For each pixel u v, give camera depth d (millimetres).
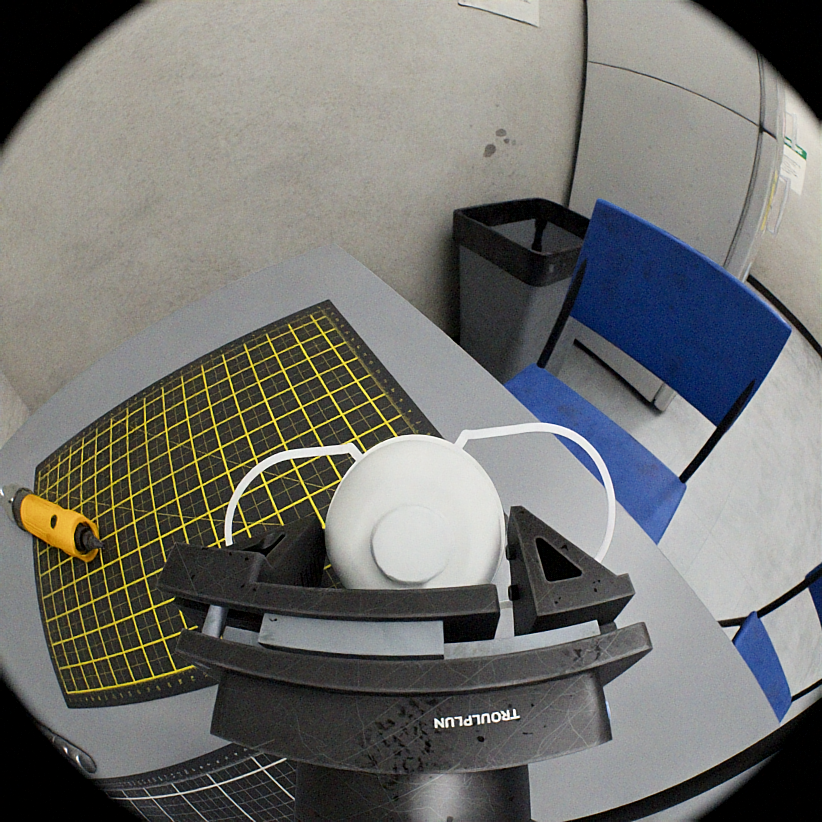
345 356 318
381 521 104
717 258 695
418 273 1002
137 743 90
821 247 1115
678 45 279
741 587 725
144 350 344
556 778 108
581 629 62
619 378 1322
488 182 885
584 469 247
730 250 645
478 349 1114
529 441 264
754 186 440
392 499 113
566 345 1129
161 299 599
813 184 789
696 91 382
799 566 676
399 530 103
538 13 425
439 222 908
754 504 914
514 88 656
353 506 114
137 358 335
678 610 171
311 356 319
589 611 84
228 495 232
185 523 215
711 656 139
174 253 555
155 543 202
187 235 548
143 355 338
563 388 671
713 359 424
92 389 307
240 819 69
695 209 674
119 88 200
